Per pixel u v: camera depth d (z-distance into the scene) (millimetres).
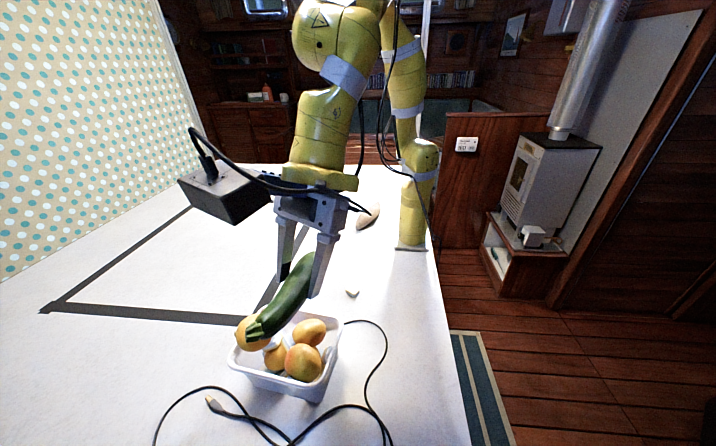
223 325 615
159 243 905
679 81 851
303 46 291
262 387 496
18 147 780
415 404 466
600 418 1043
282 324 322
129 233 963
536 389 1139
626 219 1147
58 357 557
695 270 1268
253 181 216
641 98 975
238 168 210
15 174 775
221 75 2955
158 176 1253
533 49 1745
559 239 1415
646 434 996
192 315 642
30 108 803
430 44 2670
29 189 807
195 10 2561
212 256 837
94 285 738
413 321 613
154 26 1206
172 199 1198
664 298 1384
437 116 2857
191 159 1457
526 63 1830
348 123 323
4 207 756
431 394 479
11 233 771
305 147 310
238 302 674
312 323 473
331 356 441
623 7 1077
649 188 1061
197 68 2608
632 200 1096
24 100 789
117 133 1059
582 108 1178
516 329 1390
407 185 743
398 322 612
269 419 451
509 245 1438
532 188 1267
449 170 1643
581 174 1210
